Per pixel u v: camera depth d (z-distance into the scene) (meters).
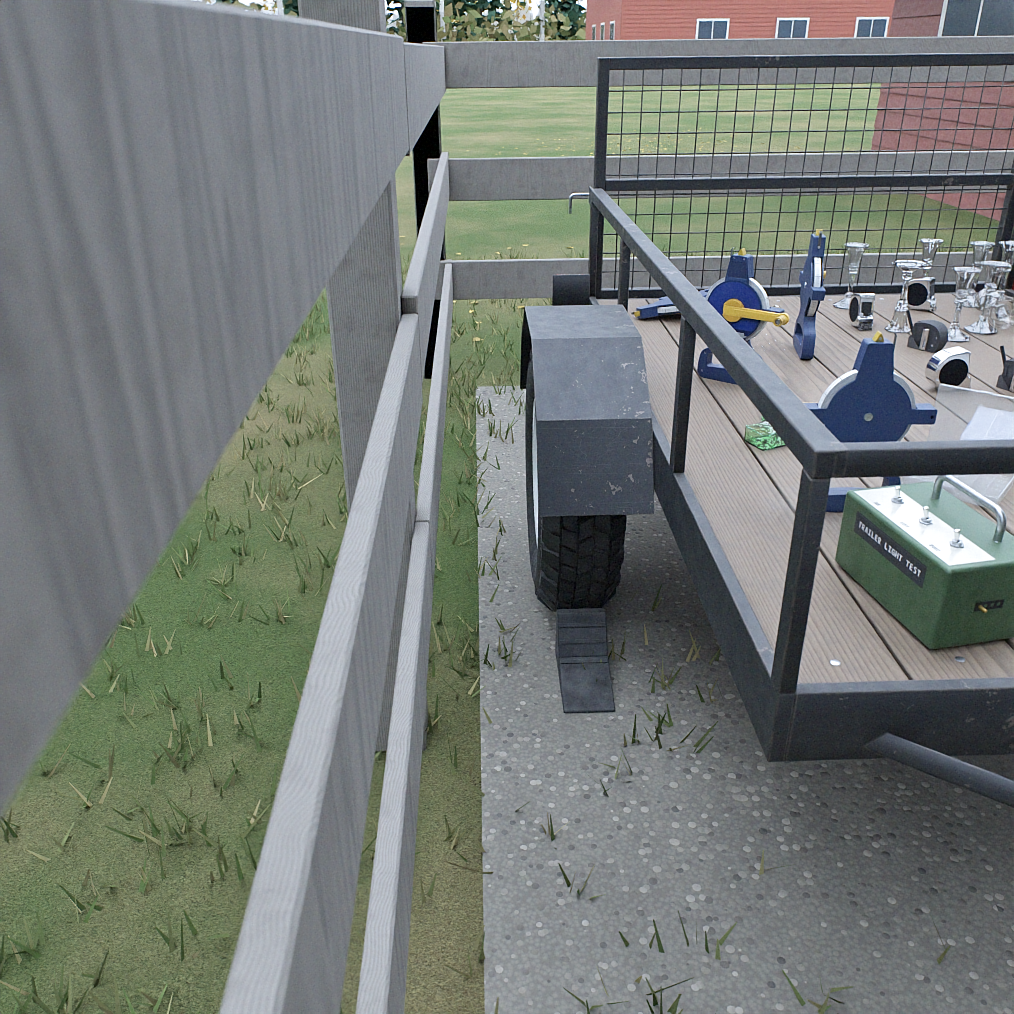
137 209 0.237
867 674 1.050
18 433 0.173
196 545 2.339
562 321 1.868
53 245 0.190
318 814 0.472
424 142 3.177
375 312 1.307
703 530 1.341
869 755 1.044
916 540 1.094
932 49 3.077
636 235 1.871
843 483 1.508
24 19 0.180
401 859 0.902
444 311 2.730
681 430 1.487
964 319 2.395
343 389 1.357
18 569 0.172
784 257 3.373
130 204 0.233
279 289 0.406
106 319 0.216
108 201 0.219
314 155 0.504
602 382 1.712
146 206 0.244
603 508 1.676
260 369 0.367
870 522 1.172
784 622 0.973
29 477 0.177
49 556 0.185
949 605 1.054
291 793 0.482
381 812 0.939
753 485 1.504
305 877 0.436
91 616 0.204
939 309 2.488
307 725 0.530
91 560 0.204
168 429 0.257
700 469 1.563
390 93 0.985
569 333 1.789
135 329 0.234
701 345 2.210
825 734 1.028
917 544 1.087
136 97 0.239
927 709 1.017
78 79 0.204
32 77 0.182
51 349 0.188
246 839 1.427
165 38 0.263
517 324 4.210
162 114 0.258
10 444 0.170
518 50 3.036
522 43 3.027
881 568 1.159
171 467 0.259
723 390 1.920
